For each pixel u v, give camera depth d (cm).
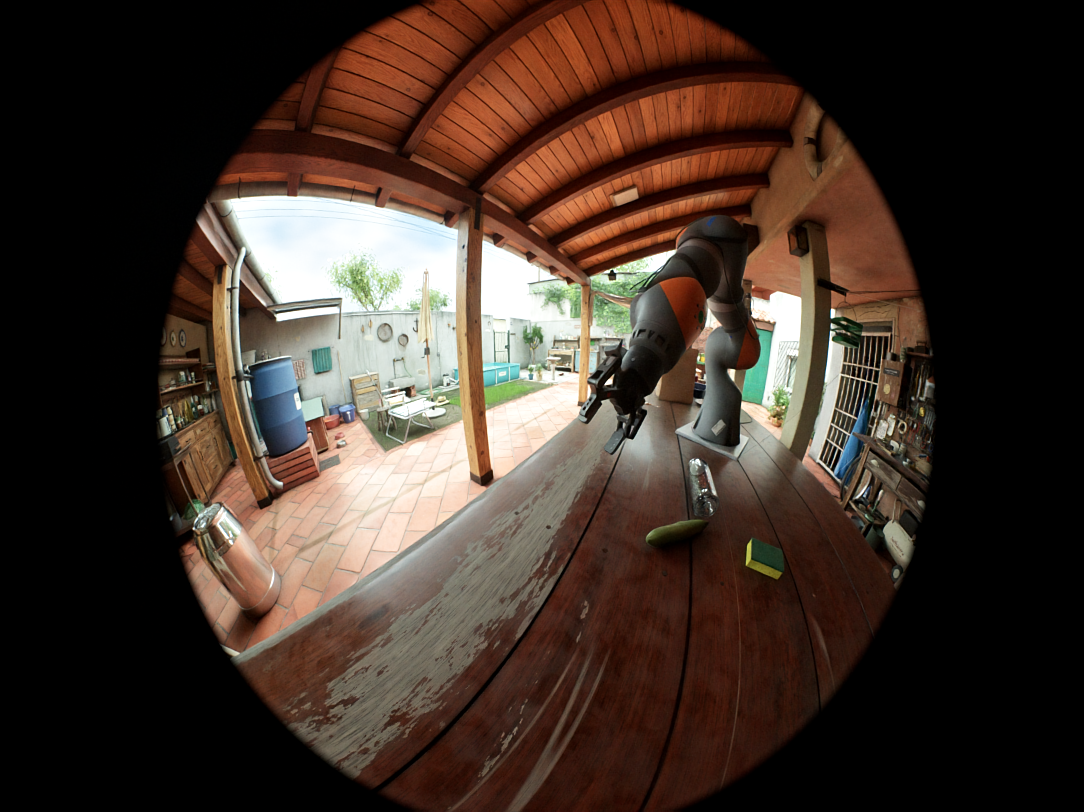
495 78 30.7
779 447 55.9
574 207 160.3
